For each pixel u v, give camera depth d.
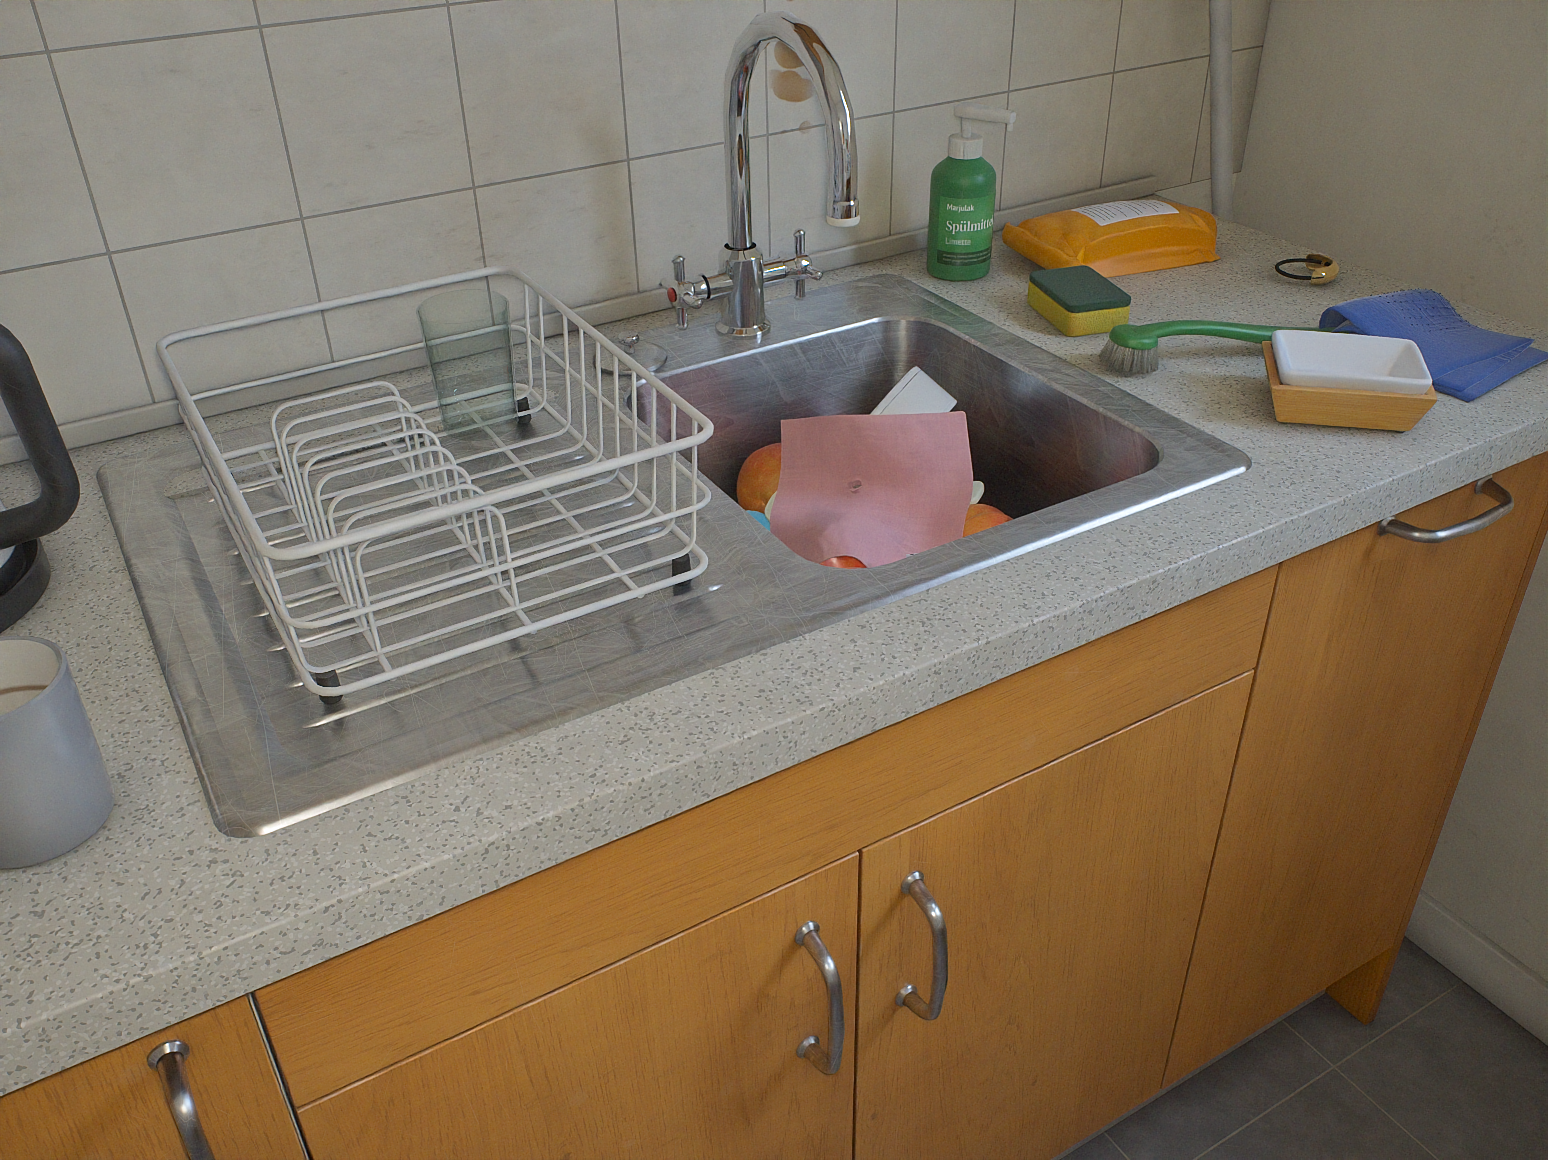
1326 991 1.704
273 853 0.689
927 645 0.831
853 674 0.807
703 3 1.188
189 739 0.763
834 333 1.252
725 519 0.961
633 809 0.740
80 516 0.988
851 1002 1.022
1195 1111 1.565
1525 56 1.315
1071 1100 1.311
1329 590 1.106
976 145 1.297
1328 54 1.503
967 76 1.373
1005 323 1.262
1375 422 1.053
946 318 1.269
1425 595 1.199
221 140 1.036
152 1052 0.693
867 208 1.385
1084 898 1.135
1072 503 0.970
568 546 0.800
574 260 1.240
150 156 1.015
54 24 0.944
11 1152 0.679
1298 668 1.141
